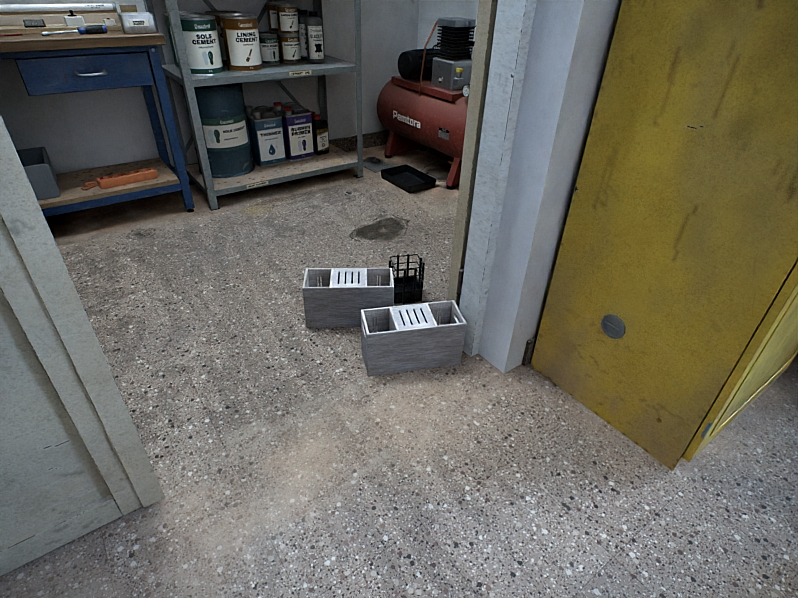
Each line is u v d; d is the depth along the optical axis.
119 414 0.937
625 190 1.089
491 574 1.003
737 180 0.901
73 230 2.218
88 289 1.826
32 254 0.718
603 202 1.143
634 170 1.057
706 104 0.903
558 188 1.190
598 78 1.074
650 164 1.024
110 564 0.999
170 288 1.846
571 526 1.095
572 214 1.226
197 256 2.053
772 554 1.054
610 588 0.986
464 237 1.413
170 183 2.291
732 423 1.361
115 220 2.314
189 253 2.072
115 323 1.660
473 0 2.710
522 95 1.117
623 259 1.148
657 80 0.960
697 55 0.890
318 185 2.753
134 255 2.045
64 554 1.013
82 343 0.827
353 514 1.104
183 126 2.598
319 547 1.040
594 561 1.031
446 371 1.506
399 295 1.785
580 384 1.388
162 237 2.185
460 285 1.484
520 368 1.527
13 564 0.966
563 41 0.992
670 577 1.007
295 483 1.166
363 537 1.060
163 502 1.116
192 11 2.372
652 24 0.935
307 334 1.639
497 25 1.072
